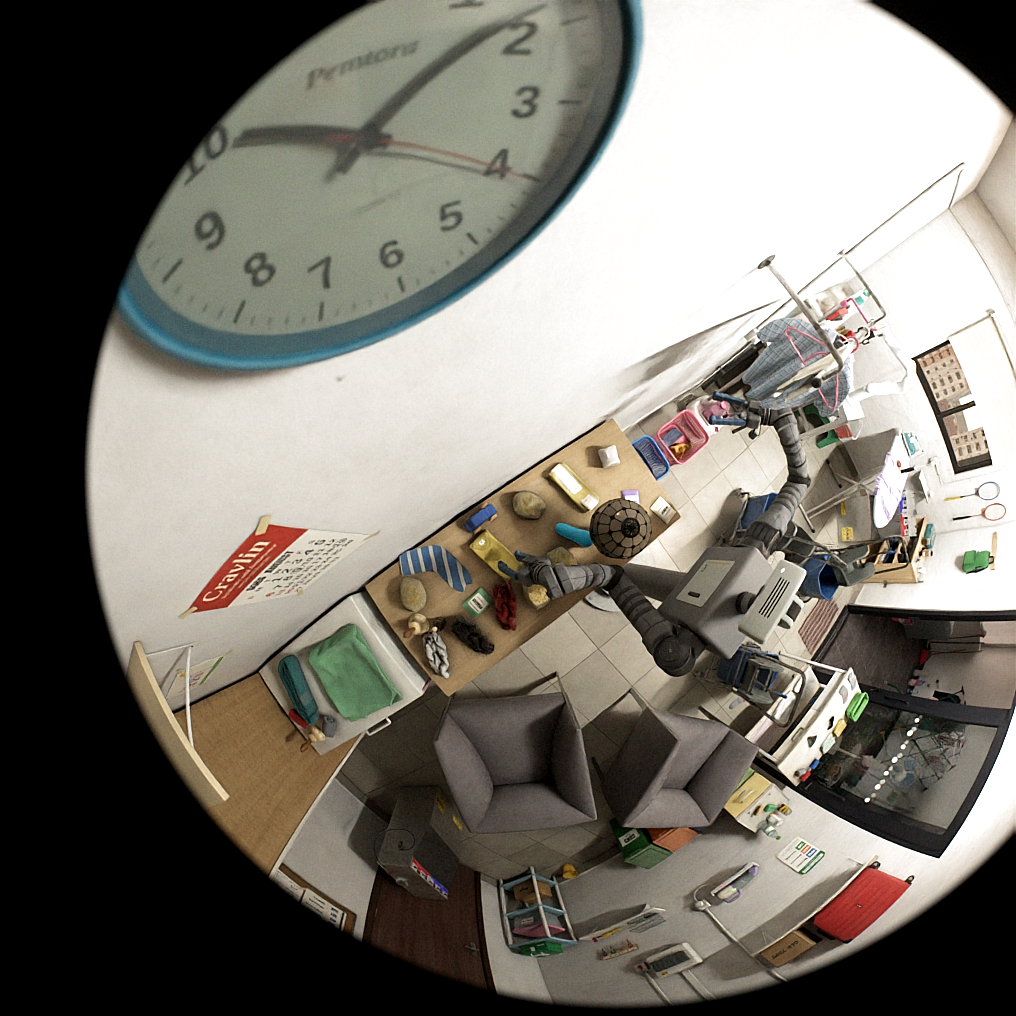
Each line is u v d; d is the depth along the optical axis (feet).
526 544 3.583
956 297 4.171
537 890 2.999
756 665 5.113
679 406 8.105
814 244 1.990
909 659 10.414
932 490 7.468
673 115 0.433
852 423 9.280
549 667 5.795
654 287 1.403
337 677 2.252
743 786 4.440
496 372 1.248
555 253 0.789
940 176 1.089
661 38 0.190
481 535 3.348
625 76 0.231
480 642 3.080
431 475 1.766
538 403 1.969
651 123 0.445
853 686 5.248
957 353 4.878
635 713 6.095
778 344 3.757
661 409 7.902
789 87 0.342
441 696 4.902
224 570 0.580
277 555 0.927
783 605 2.121
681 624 2.783
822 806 3.435
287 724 1.698
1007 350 3.374
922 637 9.153
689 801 4.074
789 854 2.623
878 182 1.104
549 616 3.486
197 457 0.291
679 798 4.074
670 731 4.309
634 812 3.429
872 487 9.720
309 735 1.728
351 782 3.267
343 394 0.673
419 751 4.322
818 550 7.779
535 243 0.701
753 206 1.037
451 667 2.966
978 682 6.485
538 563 2.761
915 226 3.377
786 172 0.826
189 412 0.220
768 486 8.592
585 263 0.923
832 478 9.776
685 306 1.930
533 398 1.829
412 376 0.866
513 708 4.236
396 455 1.226
